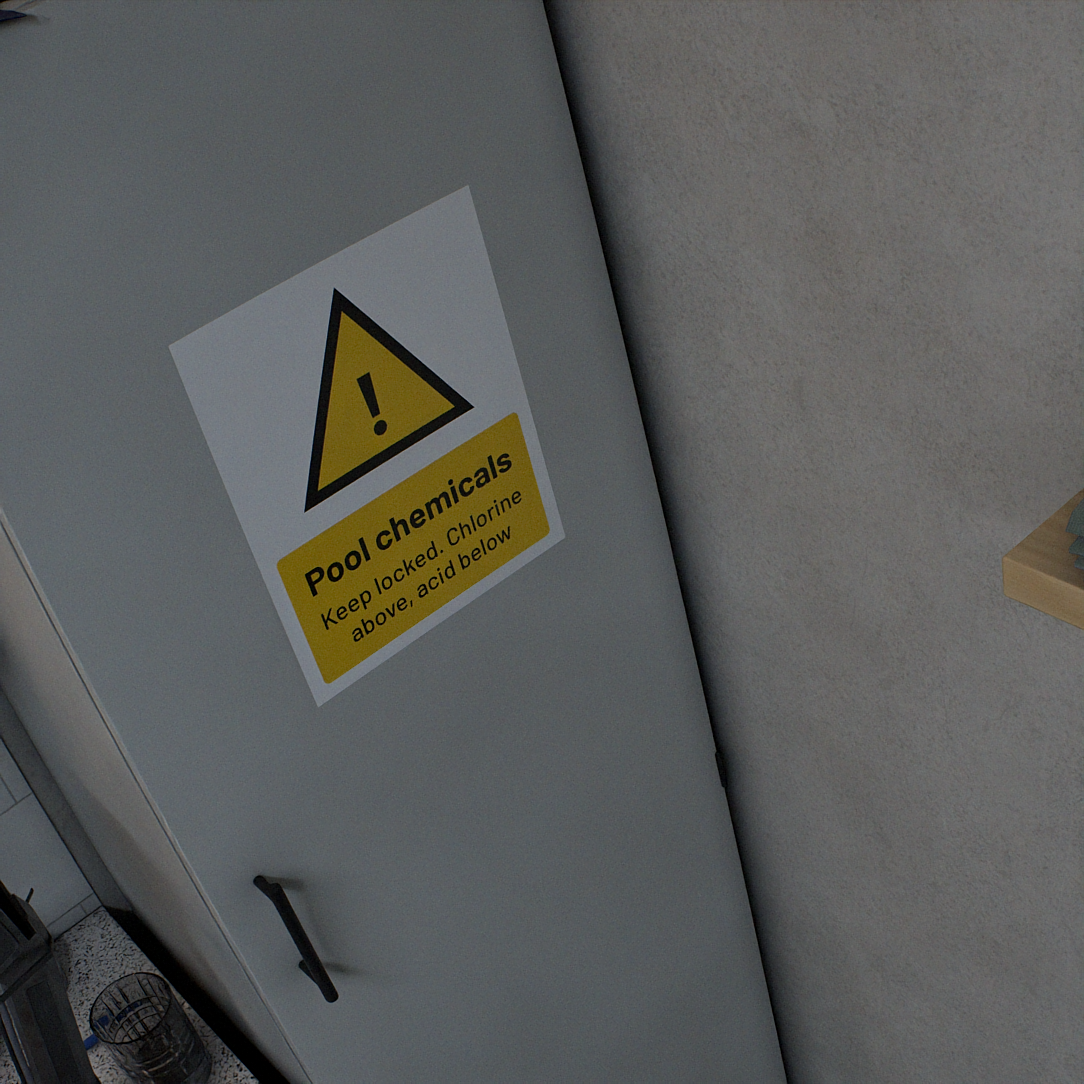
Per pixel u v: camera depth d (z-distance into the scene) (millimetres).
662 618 1293
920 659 1118
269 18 844
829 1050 1661
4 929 985
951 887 1268
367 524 1050
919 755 1192
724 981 1582
